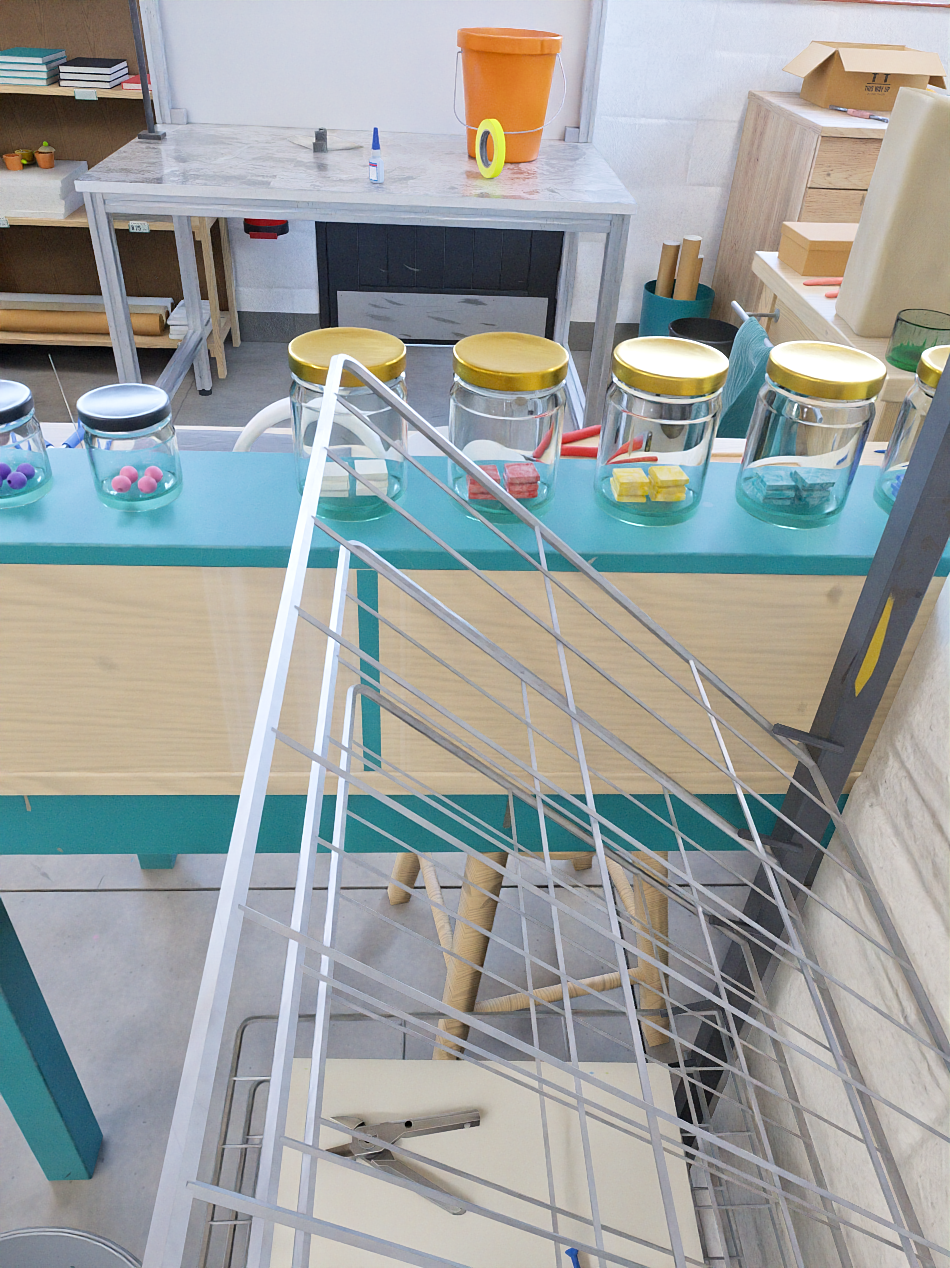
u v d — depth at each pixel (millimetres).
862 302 1390
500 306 3430
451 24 2492
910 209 1296
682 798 381
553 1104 682
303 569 270
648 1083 242
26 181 2805
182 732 656
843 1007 678
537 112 2301
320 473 317
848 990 386
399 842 466
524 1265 598
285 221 3103
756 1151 675
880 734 639
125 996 1346
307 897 293
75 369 3183
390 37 2506
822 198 2588
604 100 3034
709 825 817
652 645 627
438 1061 704
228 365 3275
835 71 2692
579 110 2627
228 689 634
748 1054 871
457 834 810
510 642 620
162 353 3336
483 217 2077
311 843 310
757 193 2951
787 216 2710
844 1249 540
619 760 694
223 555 565
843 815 680
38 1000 978
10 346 3323
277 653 236
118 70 2715
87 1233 754
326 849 814
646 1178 644
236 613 595
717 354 574
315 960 1407
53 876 1508
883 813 627
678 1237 213
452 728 666
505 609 603
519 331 3490
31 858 1534
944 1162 550
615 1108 681
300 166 2208
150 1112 1217
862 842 651
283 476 636
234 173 2114
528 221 2083
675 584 596
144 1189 1143
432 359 3411
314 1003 1351
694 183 3203
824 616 618
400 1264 595
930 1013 451
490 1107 678
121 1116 1211
